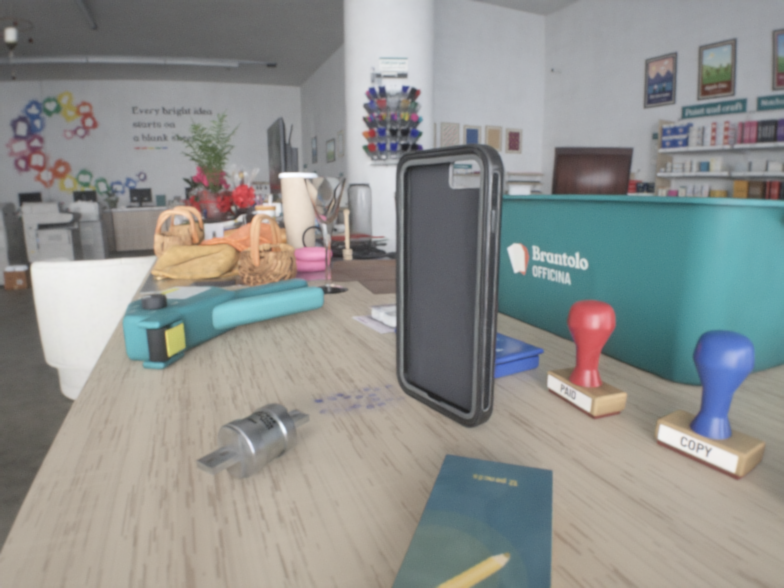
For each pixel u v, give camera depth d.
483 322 0.258
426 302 0.312
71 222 6.390
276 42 9.124
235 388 0.343
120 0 6.565
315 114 11.762
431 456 0.252
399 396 0.329
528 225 0.471
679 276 0.319
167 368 0.383
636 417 0.292
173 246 0.835
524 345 0.384
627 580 0.162
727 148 4.953
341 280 0.778
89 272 2.270
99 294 2.305
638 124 6.301
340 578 0.169
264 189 13.270
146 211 9.142
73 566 0.166
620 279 0.372
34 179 10.973
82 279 2.264
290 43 9.220
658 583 0.159
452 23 7.091
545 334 0.473
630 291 0.364
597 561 0.173
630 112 6.397
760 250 0.305
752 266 0.306
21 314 4.422
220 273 0.805
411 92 4.122
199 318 0.436
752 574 0.157
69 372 2.435
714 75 5.175
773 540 0.173
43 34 7.555
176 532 0.191
